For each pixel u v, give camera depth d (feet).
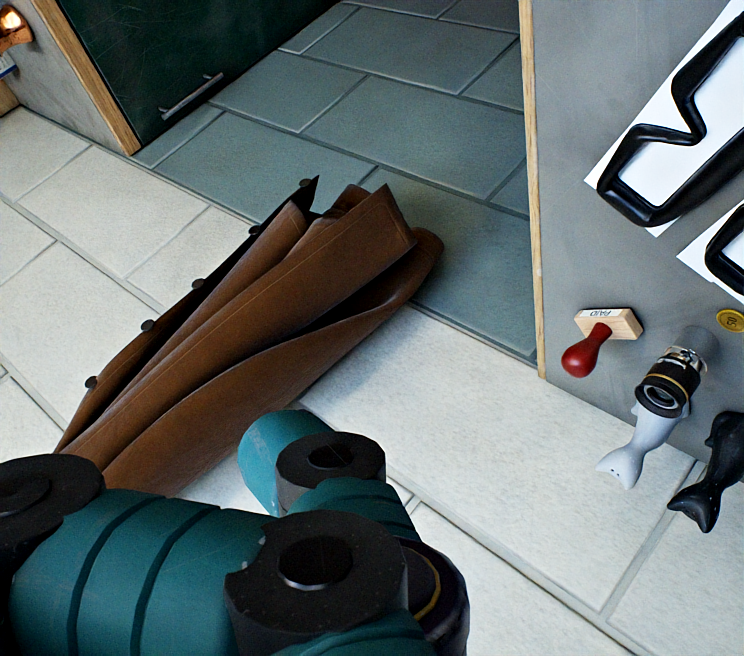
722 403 1.991
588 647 2.028
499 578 2.219
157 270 3.701
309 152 4.072
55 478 0.371
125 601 0.300
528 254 3.111
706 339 1.803
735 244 1.555
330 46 4.873
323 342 2.594
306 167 3.980
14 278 3.989
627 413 2.387
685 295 1.782
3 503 0.348
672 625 2.011
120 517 0.337
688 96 1.343
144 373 2.530
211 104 4.775
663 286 1.814
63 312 3.672
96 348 3.422
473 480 2.462
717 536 2.140
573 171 1.743
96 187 4.420
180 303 2.614
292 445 0.622
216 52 4.676
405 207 3.535
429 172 3.669
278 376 2.508
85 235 4.095
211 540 0.314
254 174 4.067
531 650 2.061
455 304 3.026
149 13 4.211
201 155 4.352
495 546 2.302
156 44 4.330
